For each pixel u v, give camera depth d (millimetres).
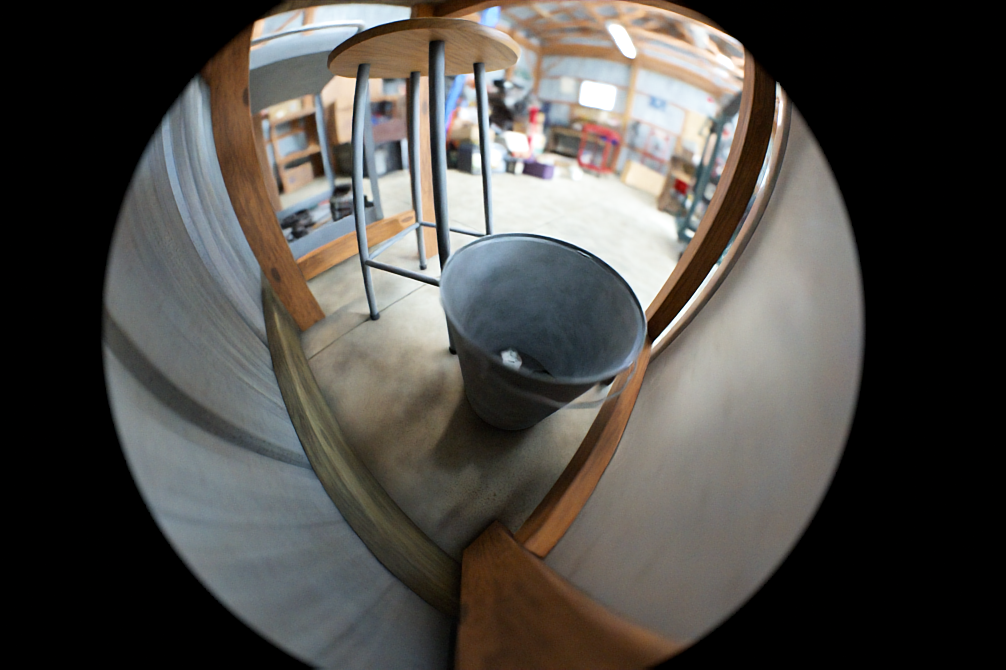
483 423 425
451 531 281
